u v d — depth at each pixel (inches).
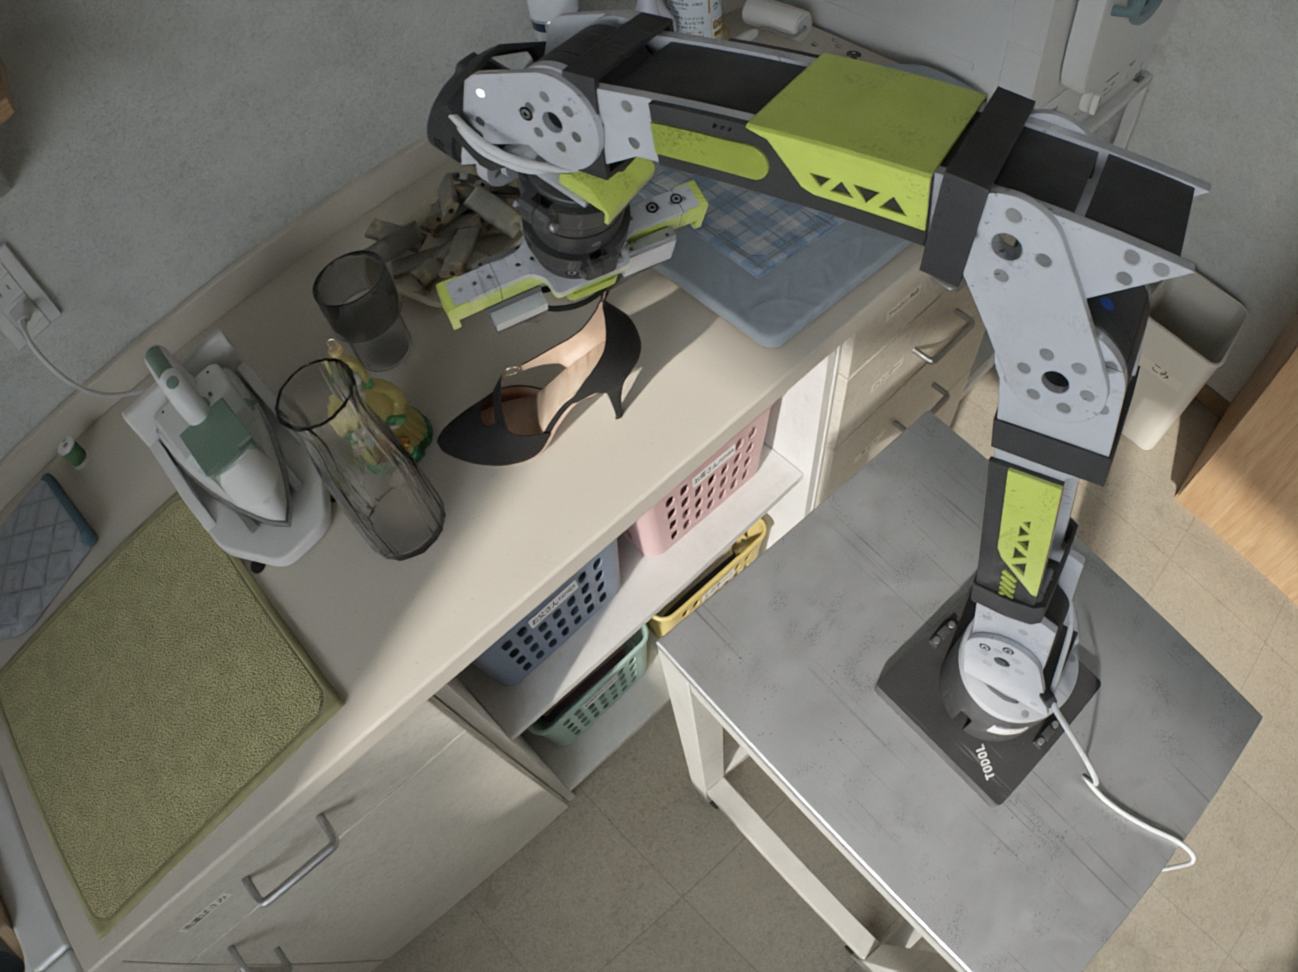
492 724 36.10
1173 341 54.28
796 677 24.79
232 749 24.35
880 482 28.03
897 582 26.08
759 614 25.97
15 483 30.90
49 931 20.96
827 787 22.94
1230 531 55.97
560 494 28.54
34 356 28.89
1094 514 62.31
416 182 38.92
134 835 22.81
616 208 15.44
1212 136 49.29
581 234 16.91
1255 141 46.29
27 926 20.99
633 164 15.32
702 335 31.69
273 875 27.68
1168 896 46.10
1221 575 58.10
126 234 29.26
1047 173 9.77
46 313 27.98
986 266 10.42
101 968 20.70
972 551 26.36
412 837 35.59
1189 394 56.31
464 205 35.24
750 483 46.00
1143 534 60.88
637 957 48.85
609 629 42.28
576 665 41.41
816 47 42.88
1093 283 9.59
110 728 24.91
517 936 50.06
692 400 30.11
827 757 23.41
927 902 20.83
